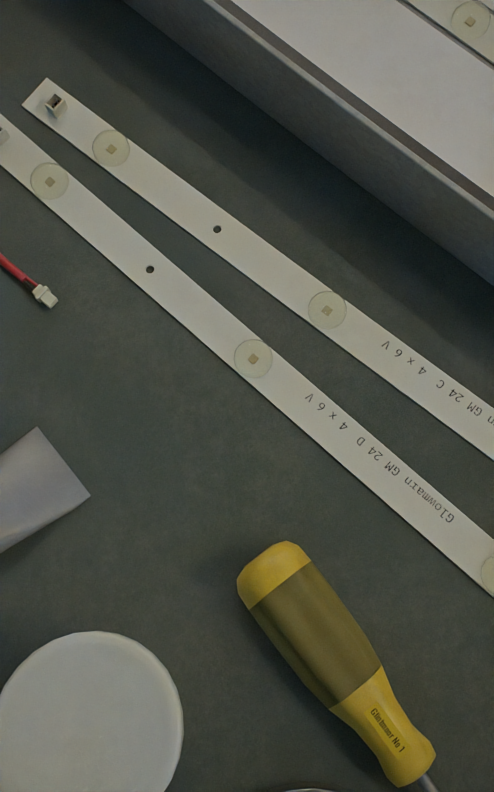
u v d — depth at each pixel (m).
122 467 0.375
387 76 0.403
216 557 0.365
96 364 0.386
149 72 0.417
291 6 0.412
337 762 0.346
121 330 0.389
